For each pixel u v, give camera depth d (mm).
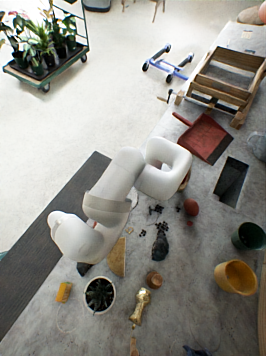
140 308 631
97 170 2003
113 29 3419
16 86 2595
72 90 2599
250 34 1642
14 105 2421
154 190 534
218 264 758
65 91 2584
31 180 1923
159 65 2789
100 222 464
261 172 995
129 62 2958
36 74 2377
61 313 679
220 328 680
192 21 3638
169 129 1117
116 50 3105
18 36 2337
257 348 672
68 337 652
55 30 2282
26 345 647
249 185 955
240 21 2309
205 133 1106
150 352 643
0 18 2142
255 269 770
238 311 705
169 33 3421
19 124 2273
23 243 1628
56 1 3745
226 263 689
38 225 1705
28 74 2342
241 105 1089
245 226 799
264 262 780
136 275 743
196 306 703
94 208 436
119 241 774
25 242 1633
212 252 795
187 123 1075
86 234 427
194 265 768
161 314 687
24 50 2179
